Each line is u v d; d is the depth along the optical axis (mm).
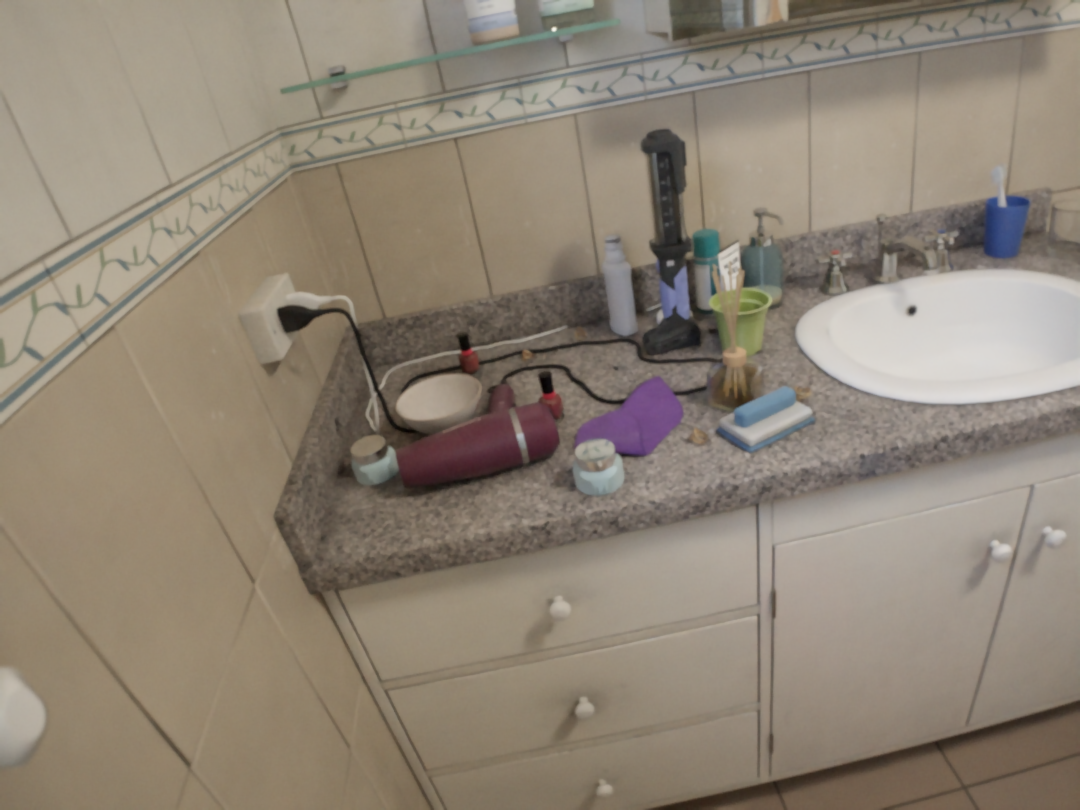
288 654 717
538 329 1259
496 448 853
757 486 800
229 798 541
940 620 1000
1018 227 1155
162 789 461
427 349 1255
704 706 1037
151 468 543
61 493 433
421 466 850
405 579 843
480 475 878
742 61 1085
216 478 647
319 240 1157
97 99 563
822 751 1142
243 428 730
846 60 1098
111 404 508
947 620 1003
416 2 998
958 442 802
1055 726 1234
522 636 915
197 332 669
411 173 1120
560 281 1239
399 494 893
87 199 525
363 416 1100
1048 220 1278
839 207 1224
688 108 1114
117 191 571
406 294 1221
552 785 1102
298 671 732
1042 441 846
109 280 534
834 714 1090
